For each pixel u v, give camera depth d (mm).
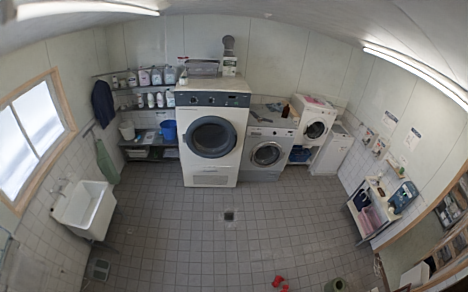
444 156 758
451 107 580
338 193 2669
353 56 1996
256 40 2031
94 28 1497
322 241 2020
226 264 1846
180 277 1693
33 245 849
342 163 2861
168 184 2732
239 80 1936
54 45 977
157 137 2768
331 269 1691
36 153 1095
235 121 1911
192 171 2452
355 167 2484
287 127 2102
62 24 621
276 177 2762
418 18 126
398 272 1348
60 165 1378
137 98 2593
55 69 1100
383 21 319
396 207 1413
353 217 2271
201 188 2708
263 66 2297
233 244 2046
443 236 1290
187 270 1766
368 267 1586
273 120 2211
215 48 2123
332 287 1352
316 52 2067
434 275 736
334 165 2869
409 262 1388
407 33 264
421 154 1126
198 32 1956
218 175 2517
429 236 1577
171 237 2073
